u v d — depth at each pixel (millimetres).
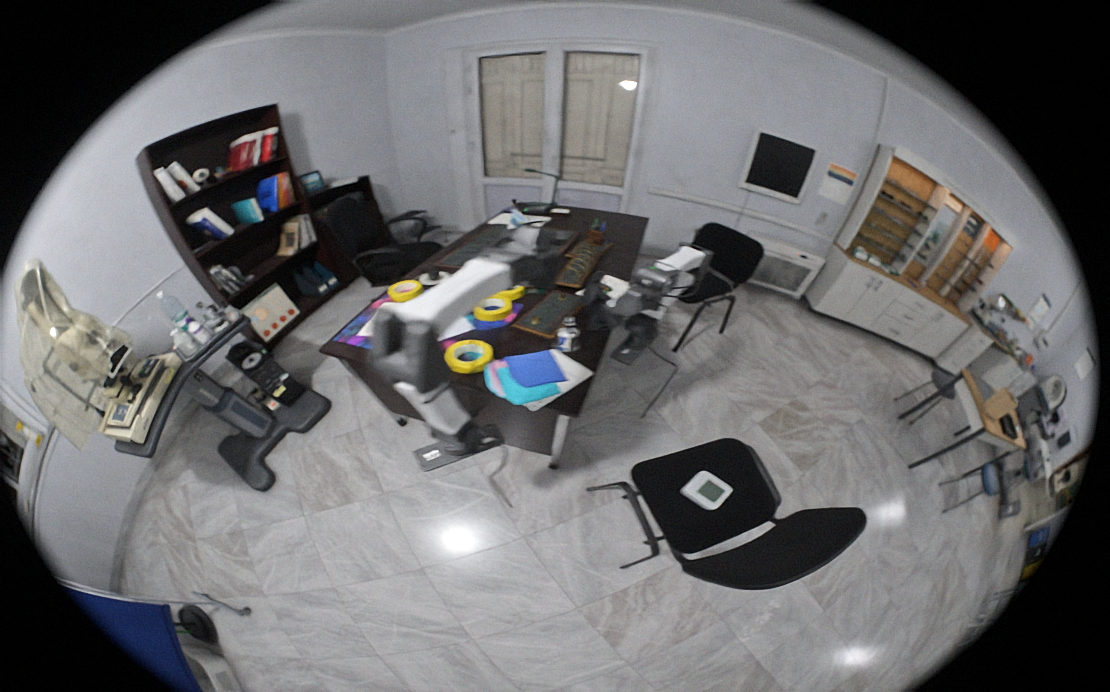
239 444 1322
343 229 1444
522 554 1143
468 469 1412
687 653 749
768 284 2441
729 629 814
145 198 596
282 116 1021
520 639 852
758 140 1406
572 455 1473
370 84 1355
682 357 1913
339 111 1392
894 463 1316
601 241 1355
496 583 1044
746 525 807
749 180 1762
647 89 1313
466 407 1047
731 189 1946
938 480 1143
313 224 1768
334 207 1346
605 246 1392
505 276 468
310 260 2132
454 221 3050
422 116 1877
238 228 1297
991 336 1165
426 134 2077
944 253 1243
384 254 1864
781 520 803
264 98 746
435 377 416
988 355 1448
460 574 1064
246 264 1603
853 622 633
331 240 1991
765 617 825
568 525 1238
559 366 893
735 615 866
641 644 815
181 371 794
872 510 1127
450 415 556
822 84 652
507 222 1628
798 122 1125
